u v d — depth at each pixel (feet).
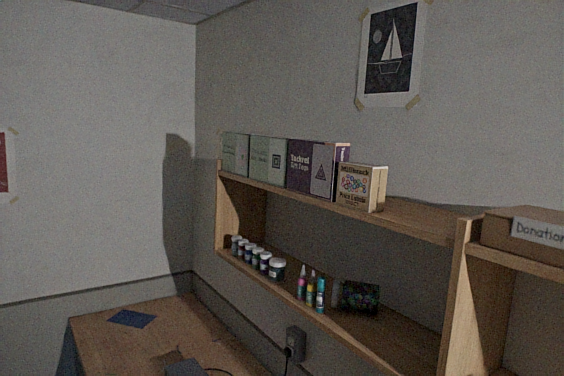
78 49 6.055
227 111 6.222
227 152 4.695
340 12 4.046
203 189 7.166
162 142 7.042
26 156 5.892
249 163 4.246
